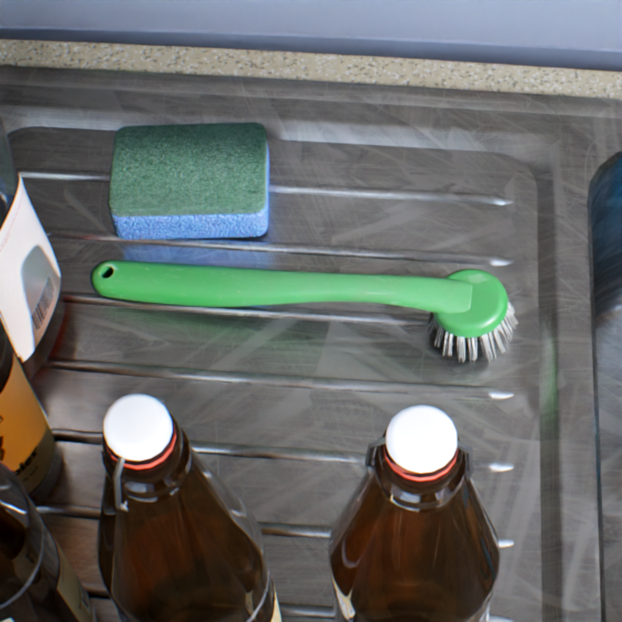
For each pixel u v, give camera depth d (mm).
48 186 778
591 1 1016
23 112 805
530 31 989
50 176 781
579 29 996
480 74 866
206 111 820
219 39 963
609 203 866
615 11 1012
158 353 718
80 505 653
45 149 795
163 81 829
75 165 790
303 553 656
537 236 796
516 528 679
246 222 756
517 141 833
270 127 820
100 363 706
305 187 796
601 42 990
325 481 683
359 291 714
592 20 1004
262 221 761
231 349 725
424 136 829
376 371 728
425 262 776
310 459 688
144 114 813
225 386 710
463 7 997
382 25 977
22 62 832
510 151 833
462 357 728
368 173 812
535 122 843
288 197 794
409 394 721
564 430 711
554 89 865
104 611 621
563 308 759
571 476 694
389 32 973
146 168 753
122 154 758
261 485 677
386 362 732
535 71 873
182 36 958
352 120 828
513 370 738
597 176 824
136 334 723
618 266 930
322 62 858
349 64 860
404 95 843
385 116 833
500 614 648
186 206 740
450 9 995
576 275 774
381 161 818
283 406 707
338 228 784
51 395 692
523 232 797
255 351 726
